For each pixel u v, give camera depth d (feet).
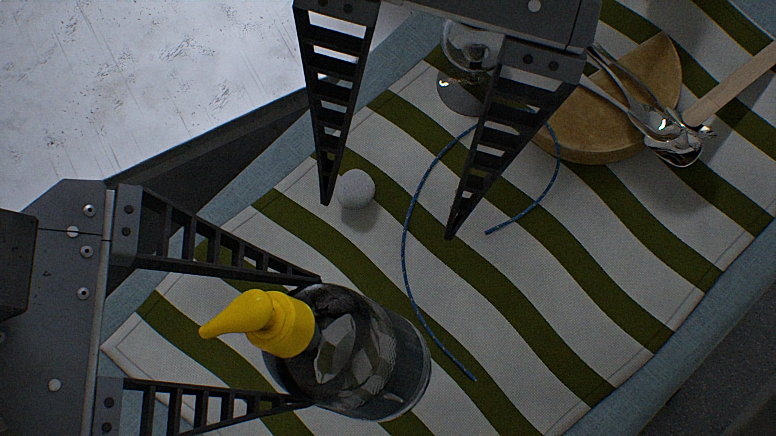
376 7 1.766
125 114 3.621
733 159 3.095
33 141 3.600
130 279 3.051
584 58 1.764
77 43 3.719
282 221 3.082
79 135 3.601
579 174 3.098
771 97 3.156
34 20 3.757
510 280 2.999
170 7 3.754
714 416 5.727
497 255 3.025
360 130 3.168
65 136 3.602
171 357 2.960
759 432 3.883
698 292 2.963
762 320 5.891
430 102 3.190
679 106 3.157
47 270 1.855
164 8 3.753
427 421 2.877
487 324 2.960
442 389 2.904
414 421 2.878
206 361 2.954
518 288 2.991
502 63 1.773
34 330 1.821
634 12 3.267
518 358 2.925
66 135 3.603
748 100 3.155
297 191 3.110
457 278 3.007
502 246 3.034
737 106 3.150
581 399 2.879
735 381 5.785
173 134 3.590
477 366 2.922
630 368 2.902
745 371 5.801
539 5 1.706
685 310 2.949
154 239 5.054
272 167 3.144
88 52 3.706
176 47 3.700
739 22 3.240
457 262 3.023
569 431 2.857
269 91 3.630
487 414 2.877
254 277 2.023
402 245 3.036
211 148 3.695
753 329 5.876
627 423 2.859
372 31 1.811
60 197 1.898
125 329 2.992
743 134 3.120
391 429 2.874
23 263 1.607
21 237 1.613
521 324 2.956
